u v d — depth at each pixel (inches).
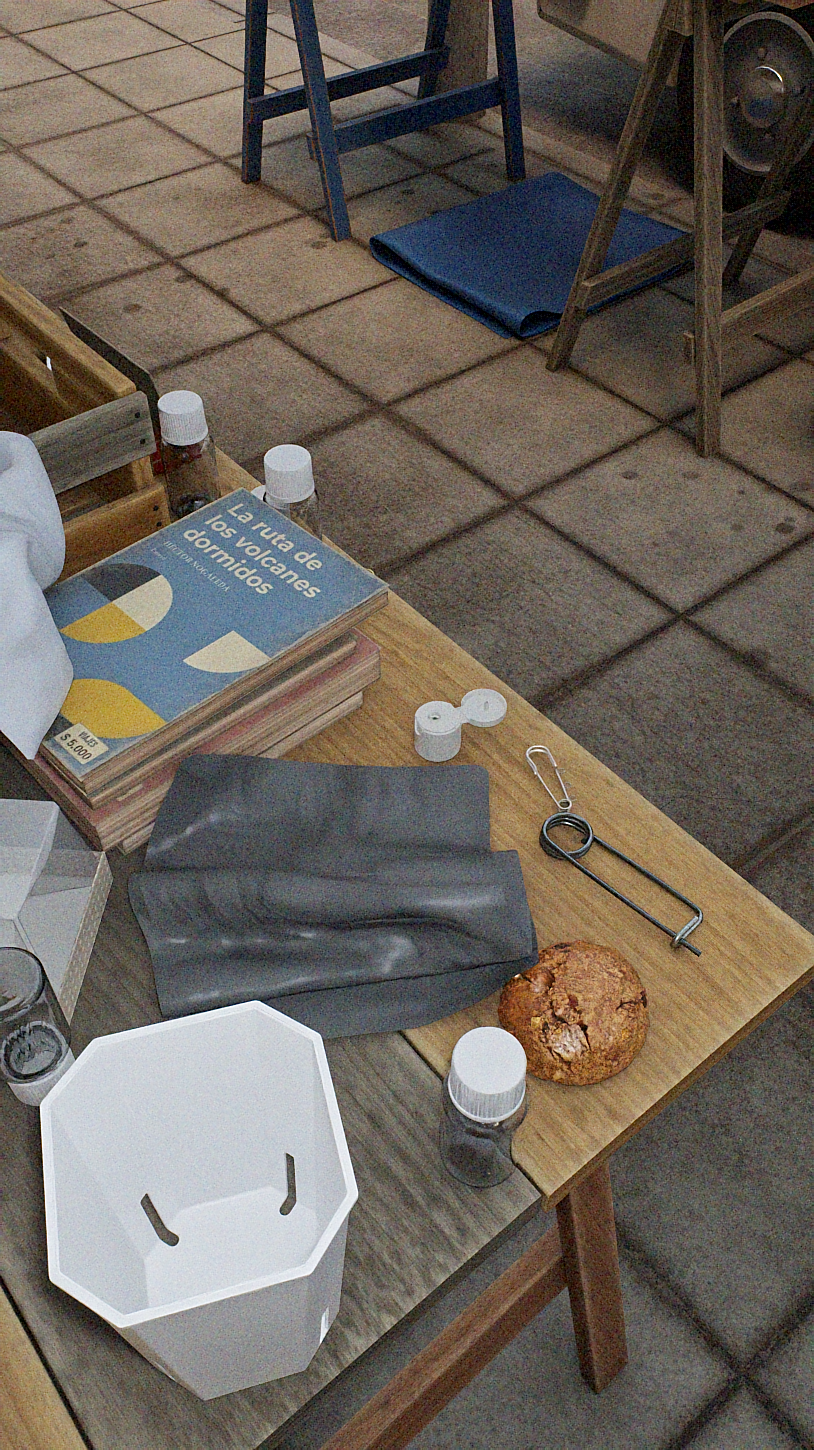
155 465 35.26
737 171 112.72
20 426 36.69
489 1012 23.41
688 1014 23.39
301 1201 20.68
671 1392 46.06
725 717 70.22
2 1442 18.45
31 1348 19.36
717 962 24.19
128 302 103.75
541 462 87.73
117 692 24.50
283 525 28.33
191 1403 18.80
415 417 91.75
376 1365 46.66
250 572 27.15
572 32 120.71
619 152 80.55
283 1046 17.39
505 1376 46.40
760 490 85.38
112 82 138.27
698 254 79.60
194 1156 19.58
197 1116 18.75
